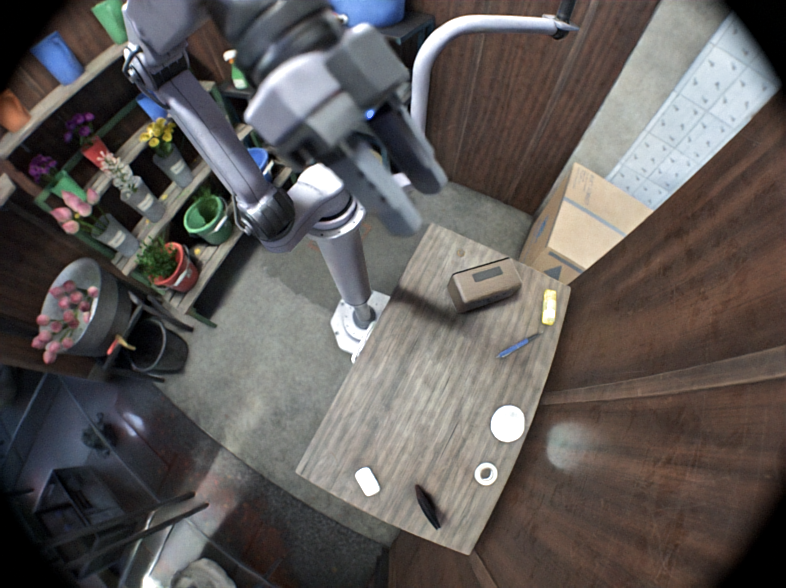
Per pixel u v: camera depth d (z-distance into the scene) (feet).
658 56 2.187
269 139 0.492
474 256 2.384
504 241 5.723
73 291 2.577
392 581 2.574
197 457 4.105
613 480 0.923
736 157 0.782
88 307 2.691
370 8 2.654
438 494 1.705
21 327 2.608
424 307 2.217
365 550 3.623
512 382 1.993
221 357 4.828
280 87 0.372
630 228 3.538
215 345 4.912
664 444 0.767
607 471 0.988
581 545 0.856
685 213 1.105
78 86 1.956
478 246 2.421
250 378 4.699
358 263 2.686
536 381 1.989
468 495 1.696
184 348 4.709
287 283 5.384
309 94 0.402
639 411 0.989
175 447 4.141
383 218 0.663
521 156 4.819
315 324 5.082
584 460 1.187
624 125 3.199
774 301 0.522
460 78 4.025
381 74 0.413
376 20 2.827
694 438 0.651
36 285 2.726
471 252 2.398
